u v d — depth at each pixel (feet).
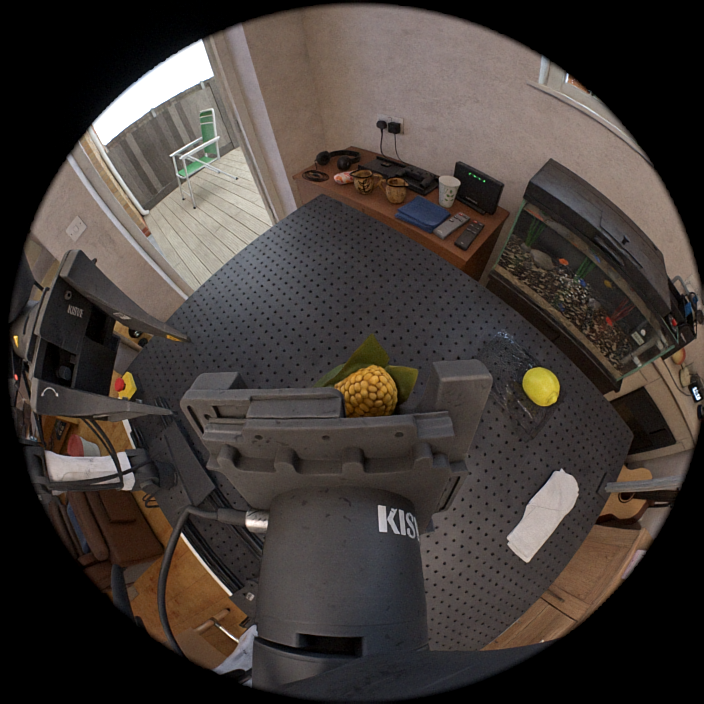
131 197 7.031
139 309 0.467
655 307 1.065
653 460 2.176
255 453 0.250
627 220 1.286
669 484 0.530
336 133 3.681
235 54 1.648
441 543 1.364
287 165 3.919
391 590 0.165
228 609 2.978
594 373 2.166
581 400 1.593
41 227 1.061
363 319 2.018
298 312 2.095
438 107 2.184
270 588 0.167
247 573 1.338
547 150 1.705
